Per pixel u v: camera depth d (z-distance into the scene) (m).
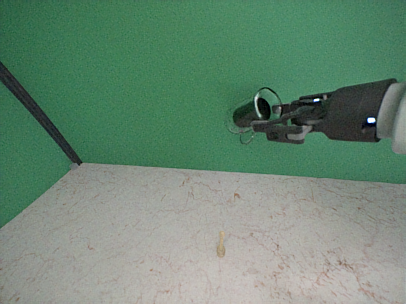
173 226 0.430
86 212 0.473
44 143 0.528
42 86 0.450
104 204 0.491
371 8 0.285
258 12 0.298
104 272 0.358
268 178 0.549
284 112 0.330
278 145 0.480
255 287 0.328
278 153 0.499
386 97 0.180
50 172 0.550
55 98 0.469
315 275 0.343
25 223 0.458
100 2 0.319
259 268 0.352
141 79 0.402
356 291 0.327
